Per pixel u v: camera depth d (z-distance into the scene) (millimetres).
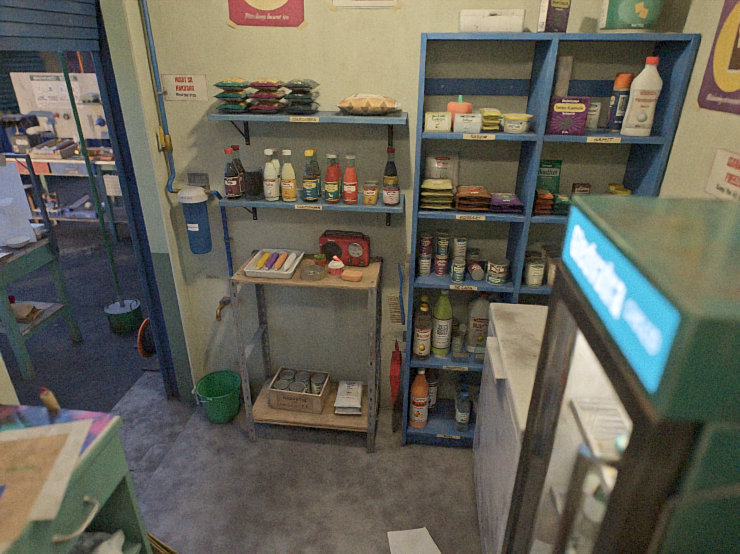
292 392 2276
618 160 1917
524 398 1377
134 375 2834
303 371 2442
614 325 726
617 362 701
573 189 1908
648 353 617
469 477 2166
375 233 2169
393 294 2061
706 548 664
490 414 1772
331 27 1832
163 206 2133
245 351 2197
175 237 2253
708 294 562
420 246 1976
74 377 2813
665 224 793
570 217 967
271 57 1902
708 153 1422
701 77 1479
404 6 1774
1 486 999
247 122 2017
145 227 2184
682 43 1544
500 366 1549
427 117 1688
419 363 2119
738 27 1311
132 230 2213
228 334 2502
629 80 1651
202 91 1988
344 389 2349
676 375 555
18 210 2718
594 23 1728
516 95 1843
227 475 2168
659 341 591
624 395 672
